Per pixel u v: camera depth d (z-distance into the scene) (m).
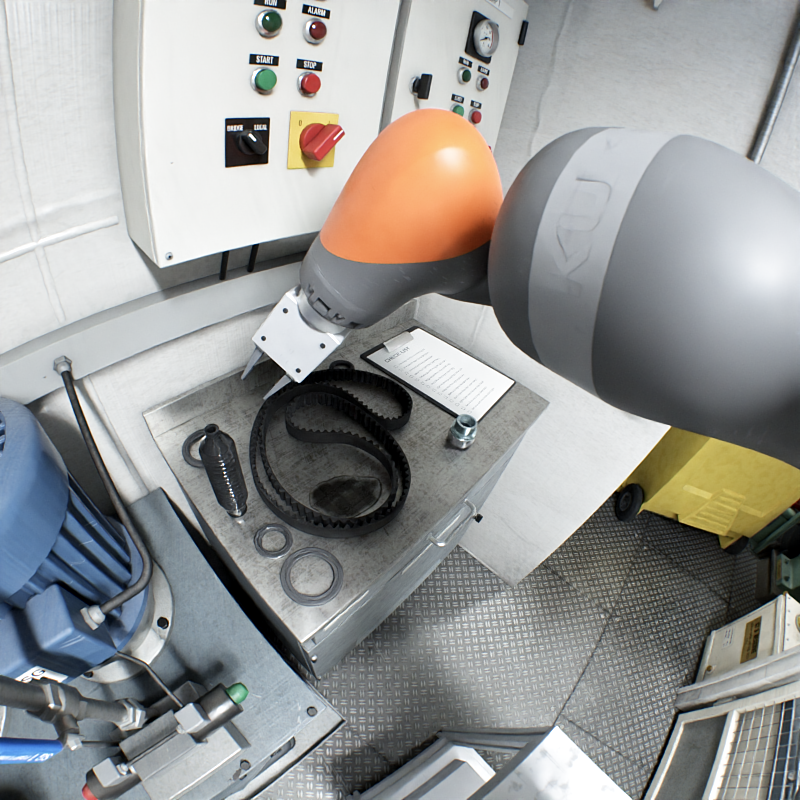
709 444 1.175
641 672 1.065
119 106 0.264
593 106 0.522
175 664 0.431
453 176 0.218
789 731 0.453
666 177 0.092
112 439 0.536
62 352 0.365
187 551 0.577
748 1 0.237
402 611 1.209
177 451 0.584
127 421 0.547
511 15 0.414
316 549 0.500
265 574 0.463
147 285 0.459
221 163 0.310
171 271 0.477
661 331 0.102
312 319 0.351
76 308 0.390
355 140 0.407
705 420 0.117
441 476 0.644
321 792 0.710
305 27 0.261
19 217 0.270
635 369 0.119
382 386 0.790
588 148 0.117
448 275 0.282
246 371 0.456
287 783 0.714
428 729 0.906
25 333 0.344
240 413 0.676
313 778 0.741
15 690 0.128
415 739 0.877
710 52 0.330
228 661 0.458
